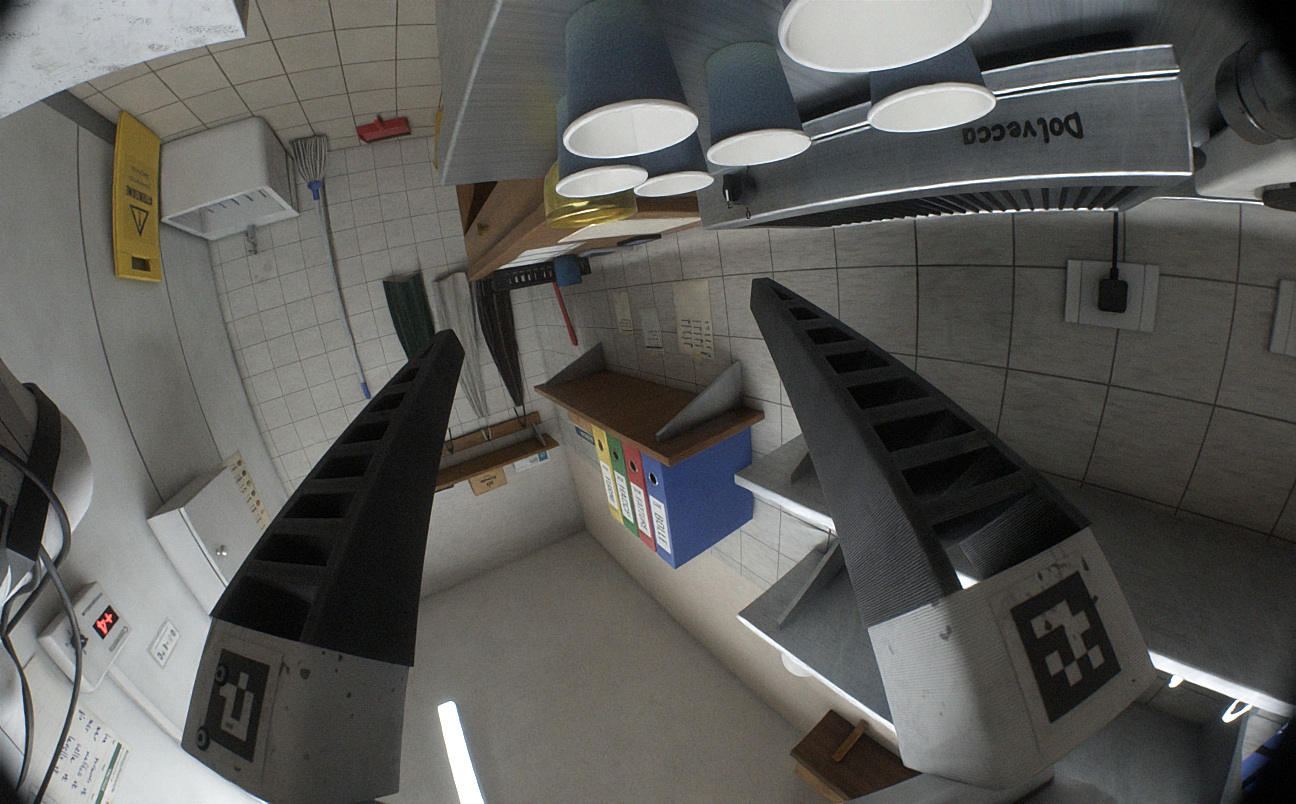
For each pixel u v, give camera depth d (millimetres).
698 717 1211
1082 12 59
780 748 1010
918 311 503
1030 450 389
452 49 197
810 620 643
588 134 163
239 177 891
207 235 1070
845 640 575
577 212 290
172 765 268
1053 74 96
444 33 210
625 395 1167
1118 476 274
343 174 1451
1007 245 357
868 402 58
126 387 575
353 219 1535
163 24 94
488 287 1318
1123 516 247
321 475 57
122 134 438
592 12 113
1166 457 212
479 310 1930
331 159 1397
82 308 410
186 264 952
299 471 1577
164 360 779
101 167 416
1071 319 303
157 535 570
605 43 115
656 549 938
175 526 606
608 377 1418
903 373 55
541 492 2397
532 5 107
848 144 223
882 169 210
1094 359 289
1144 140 70
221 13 124
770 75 155
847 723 822
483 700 1363
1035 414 375
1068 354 320
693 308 981
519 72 158
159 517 576
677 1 117
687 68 179
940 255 446
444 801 888
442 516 2062
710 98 177
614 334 1403
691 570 1431
